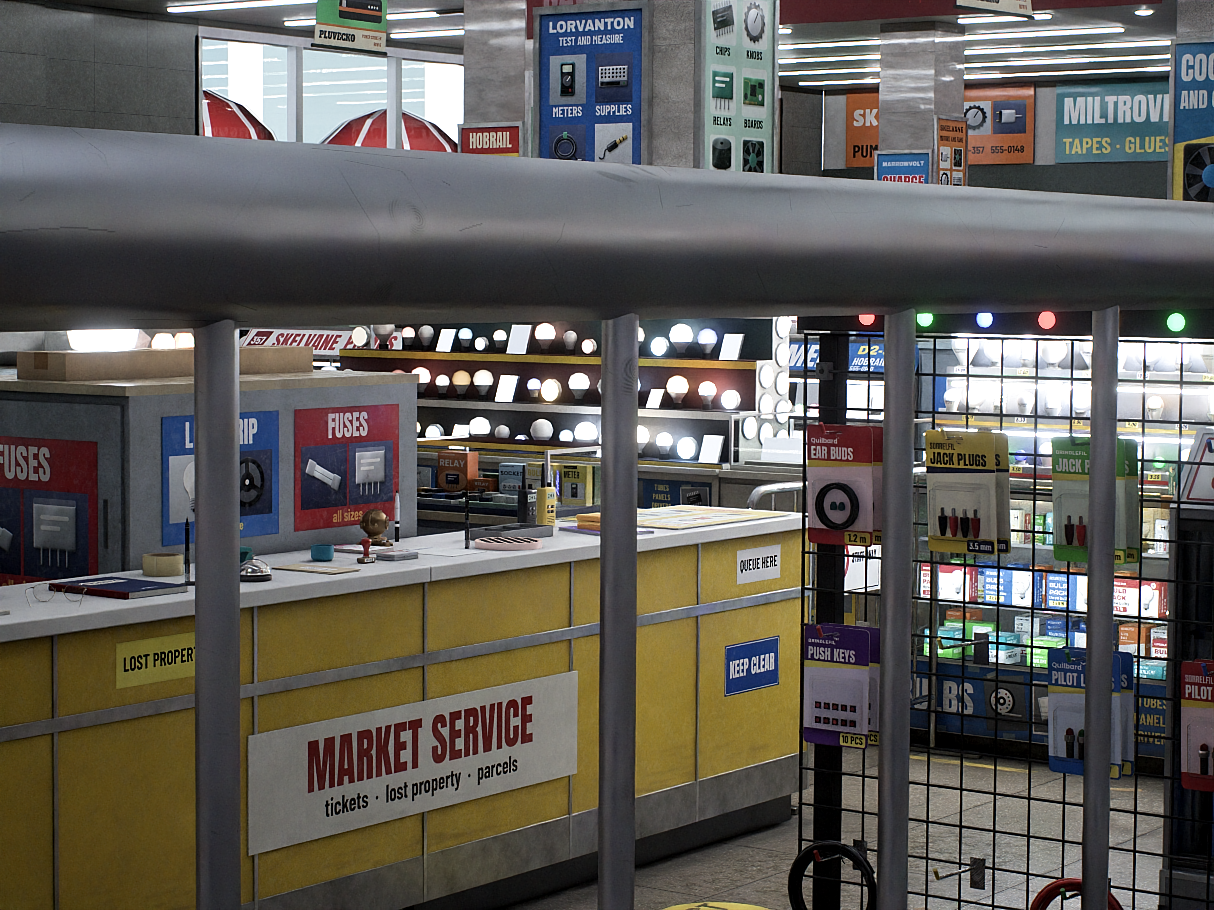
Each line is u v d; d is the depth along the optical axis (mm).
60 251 296
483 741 6818
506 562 6839
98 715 5720
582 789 7190
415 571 6542
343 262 337
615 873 410
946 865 7556
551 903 7069
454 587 6701
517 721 6932
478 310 370
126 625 5781
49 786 5619
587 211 381
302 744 6256
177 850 5939
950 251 470
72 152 301
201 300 319
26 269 293
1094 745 558
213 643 333
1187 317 3261
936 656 9299
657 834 7583
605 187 387
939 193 481
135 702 5813
